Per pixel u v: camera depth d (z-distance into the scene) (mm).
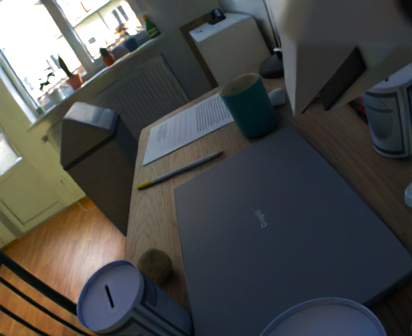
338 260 258
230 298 288
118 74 2130
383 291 208
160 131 814
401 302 206
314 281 255
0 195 2630
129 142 1736
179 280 372
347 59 80
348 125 441
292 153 424
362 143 394
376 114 318
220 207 412
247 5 1316
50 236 2468
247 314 263
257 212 369
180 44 2083
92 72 2201
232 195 419
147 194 588
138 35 2093
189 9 1957
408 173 308
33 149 2319
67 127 1453
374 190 322
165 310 262
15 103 2092
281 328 161
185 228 413
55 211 2779
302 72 70
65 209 2756
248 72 850
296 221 325
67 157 1529
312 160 390
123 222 1793
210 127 676
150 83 2105
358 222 278
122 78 2054
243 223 366
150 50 2075
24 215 2790
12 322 1690
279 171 408
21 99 2166
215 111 734
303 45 57
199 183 484
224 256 339
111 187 1665
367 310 135
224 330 260
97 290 271
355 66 76
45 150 2342
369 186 331
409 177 303
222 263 332
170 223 478
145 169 680
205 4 1951
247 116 522
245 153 485
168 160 657
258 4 1146
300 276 268
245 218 371
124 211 1756
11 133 2211
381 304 217
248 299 277
